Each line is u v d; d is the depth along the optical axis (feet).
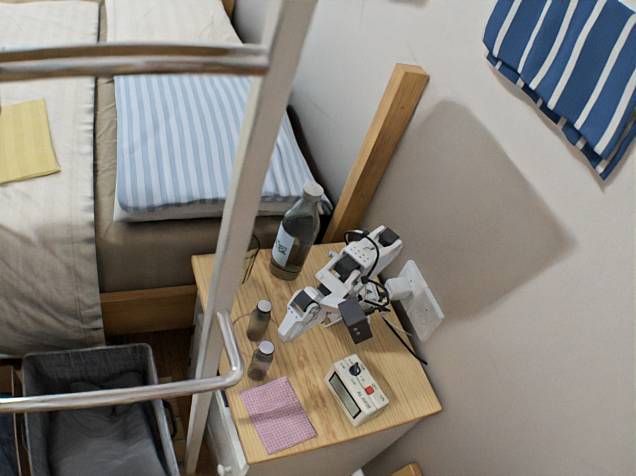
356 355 2.758
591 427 1.896
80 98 4.017
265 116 1.179
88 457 2.917
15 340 3.188
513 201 2.366
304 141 4.708
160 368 4.453
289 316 2.574
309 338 3.036
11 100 3.712
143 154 3.284
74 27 4.891
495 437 2.526
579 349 1.995
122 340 4.470
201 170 3.329
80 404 1.369
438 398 3.034
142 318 3.782
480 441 2.646
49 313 3.154
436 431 3.056
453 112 2.730
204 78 3.996
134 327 3.842
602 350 1.868
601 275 1.877
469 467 2.732
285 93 1.145
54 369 3.201
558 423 2.095
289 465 2.893
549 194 2.137
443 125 2.827
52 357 3.088
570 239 2.037
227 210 1.453
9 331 3.103
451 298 2.886
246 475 2.776
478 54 2.468
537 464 2.206
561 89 1.726
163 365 4.485
